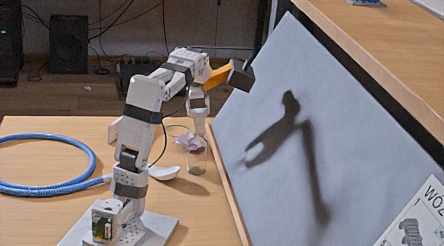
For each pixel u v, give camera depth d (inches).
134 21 149.97
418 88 19.36
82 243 37.30
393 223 28.46
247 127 47.73
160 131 54.02
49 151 48.90
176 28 152.61
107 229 35.64
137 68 138.07
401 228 27.83
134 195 37.76
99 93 134.31
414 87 19.40
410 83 19.72
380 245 28.57
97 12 147.36
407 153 29.83
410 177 28.87
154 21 150.83
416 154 29.21
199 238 40.14
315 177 36.18
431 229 26.14
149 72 137.41
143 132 37.13
